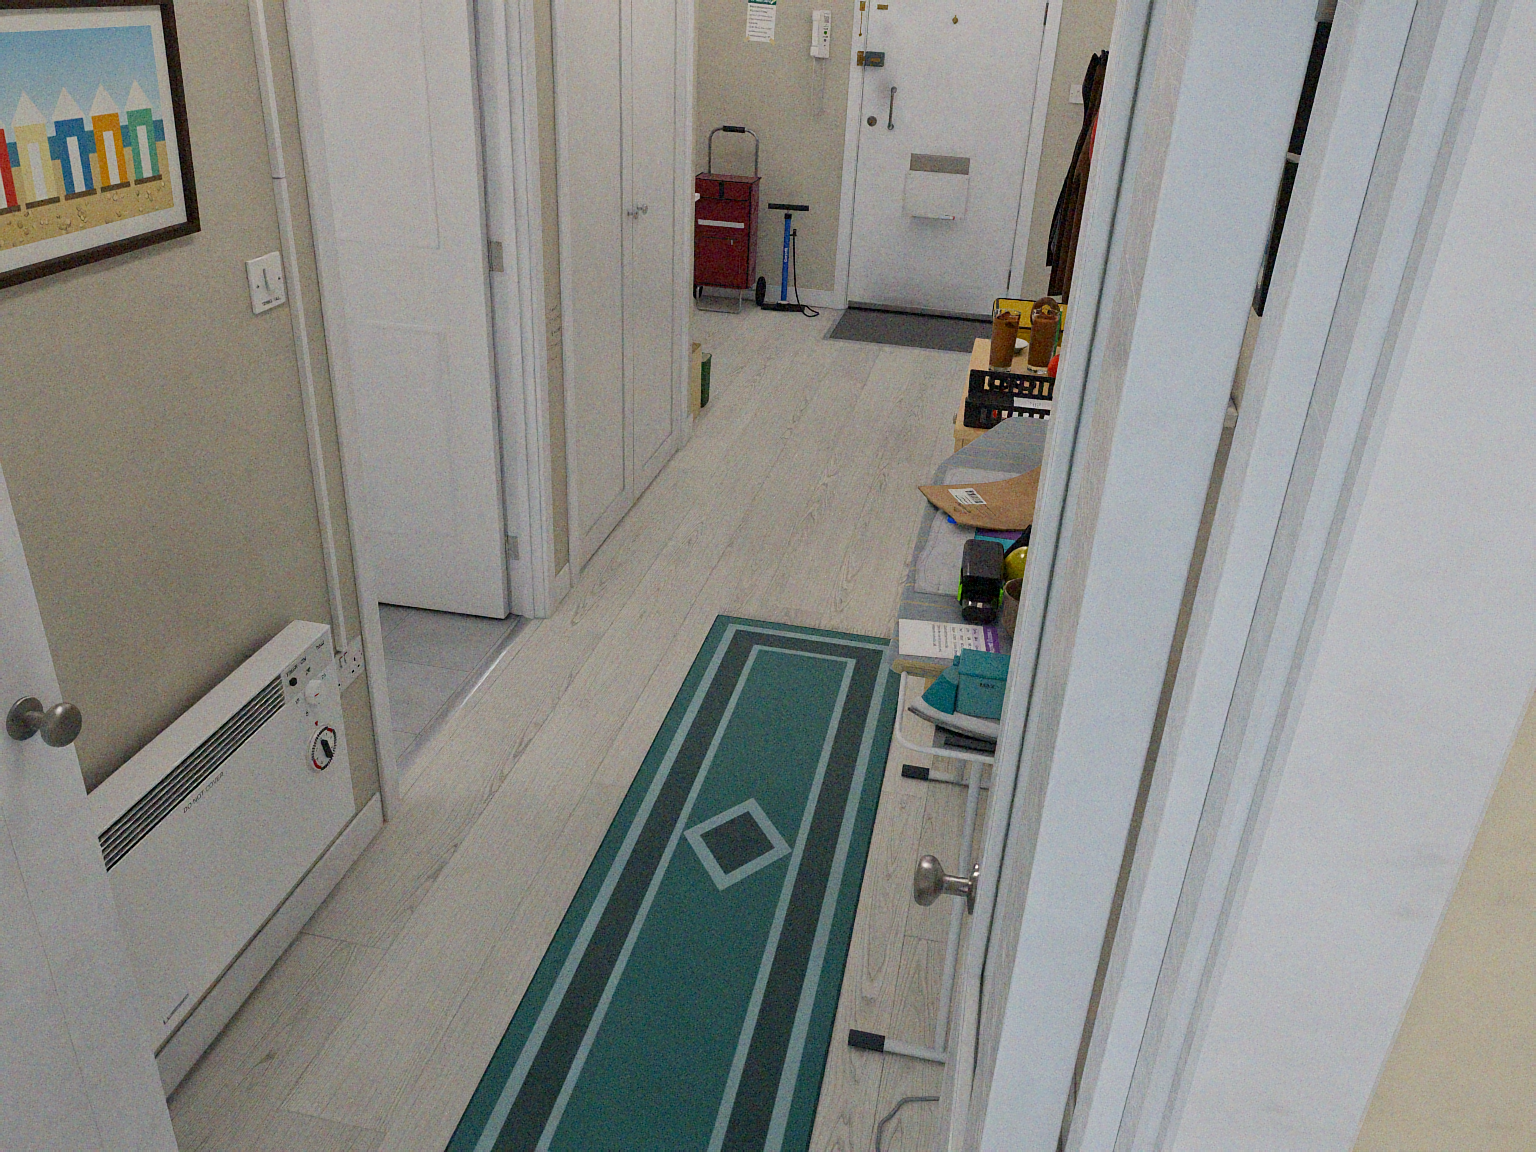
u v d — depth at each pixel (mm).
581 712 3138
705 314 6596
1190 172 378
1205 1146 403
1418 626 309
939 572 1991
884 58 6214
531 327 3161
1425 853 337
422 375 3227
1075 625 465
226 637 2048
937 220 6510
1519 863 348
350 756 2527
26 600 1287
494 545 3426
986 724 1591
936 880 1123
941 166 6379
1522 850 346
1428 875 340
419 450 3330
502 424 3304
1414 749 324
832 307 6827
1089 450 518
